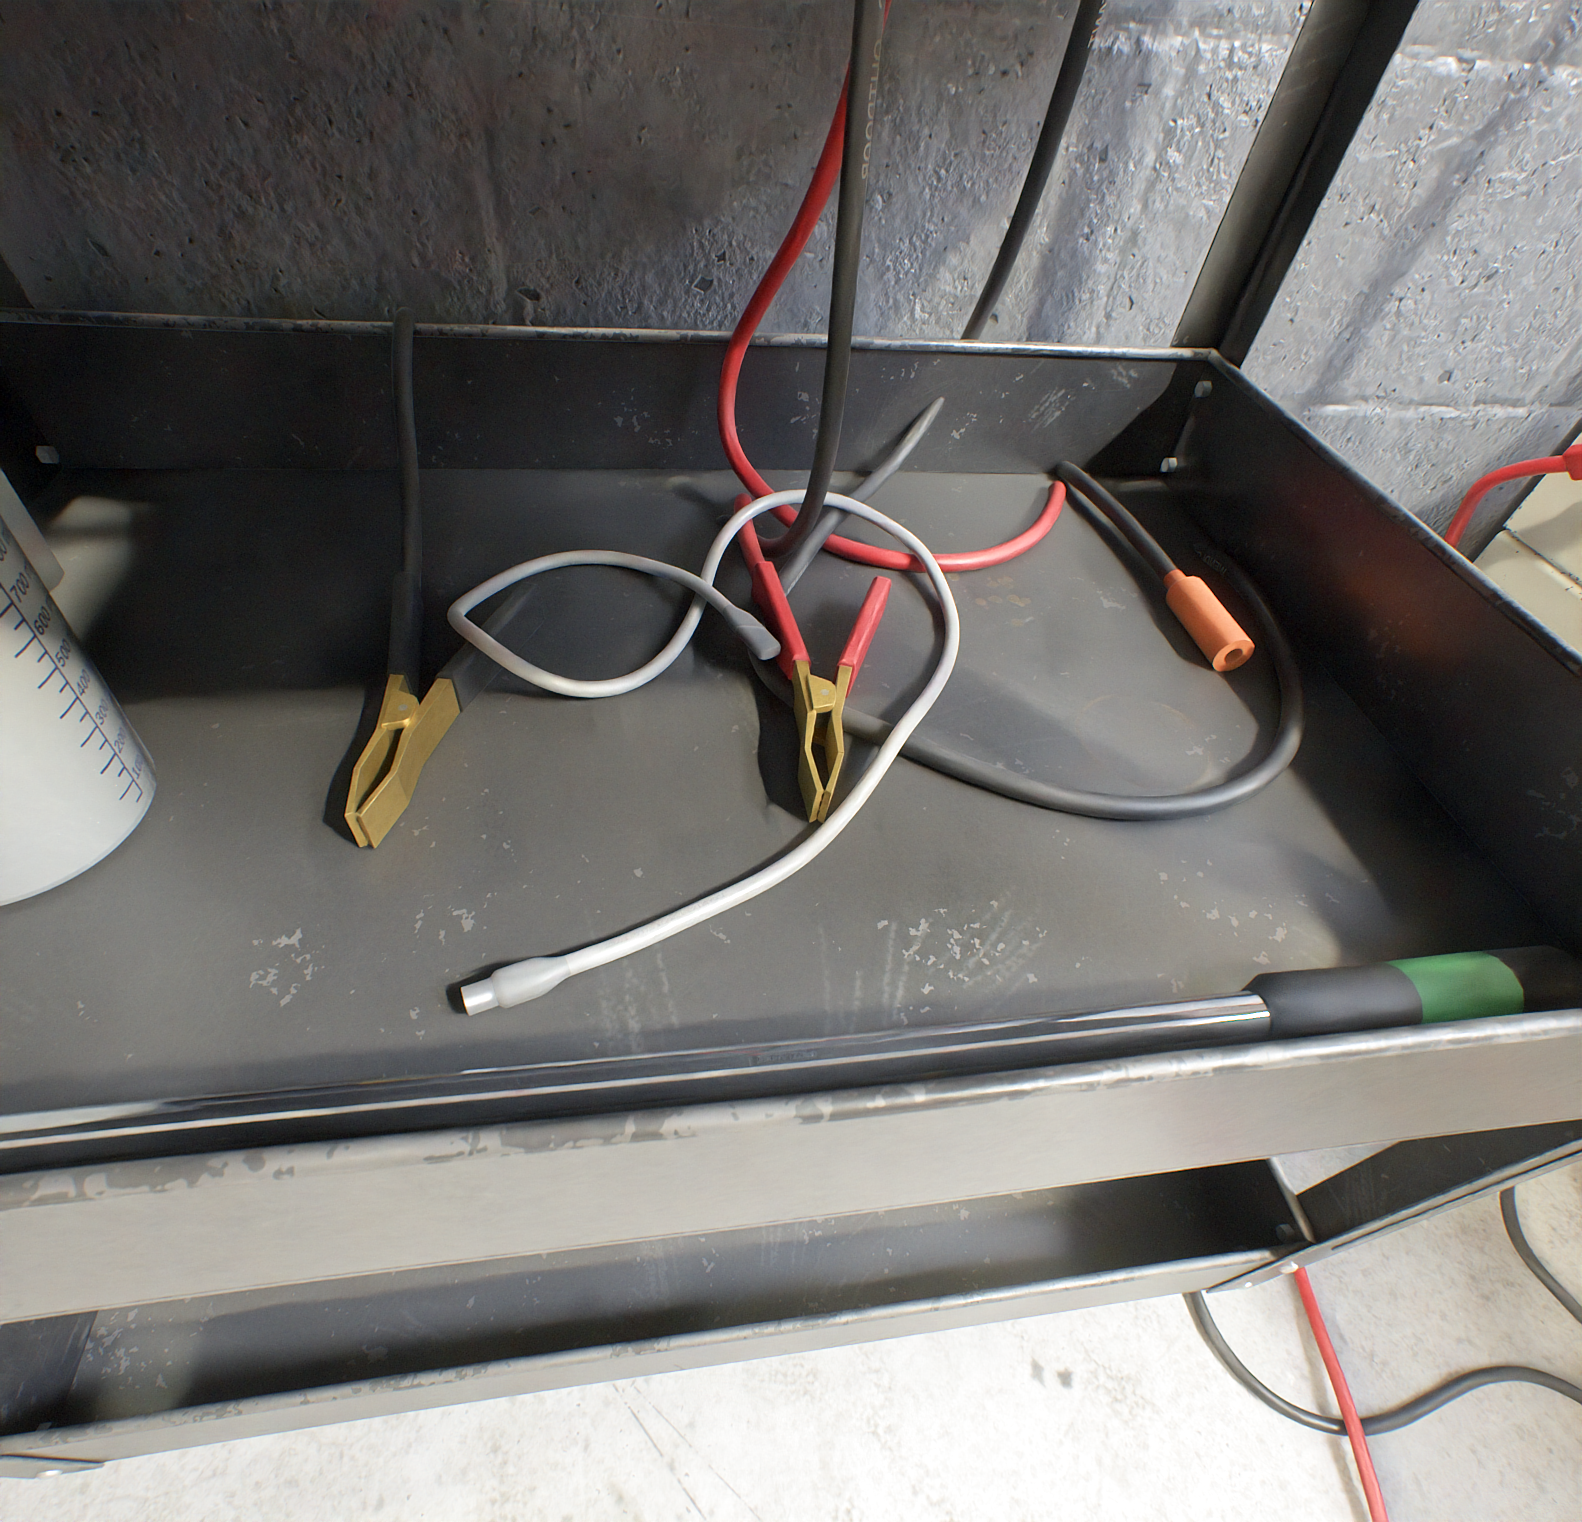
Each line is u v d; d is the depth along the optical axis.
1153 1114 0.218
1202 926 0.332
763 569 0.426
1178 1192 0.572
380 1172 0.174
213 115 0.441
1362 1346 0.655
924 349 0.499
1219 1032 0.279
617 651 0.416
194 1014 0.276
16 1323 0.422
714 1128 0.182
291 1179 0.171
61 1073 0.261
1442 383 0.654
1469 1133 0.386
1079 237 0.540
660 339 0.475
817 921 0.320
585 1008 0.289
